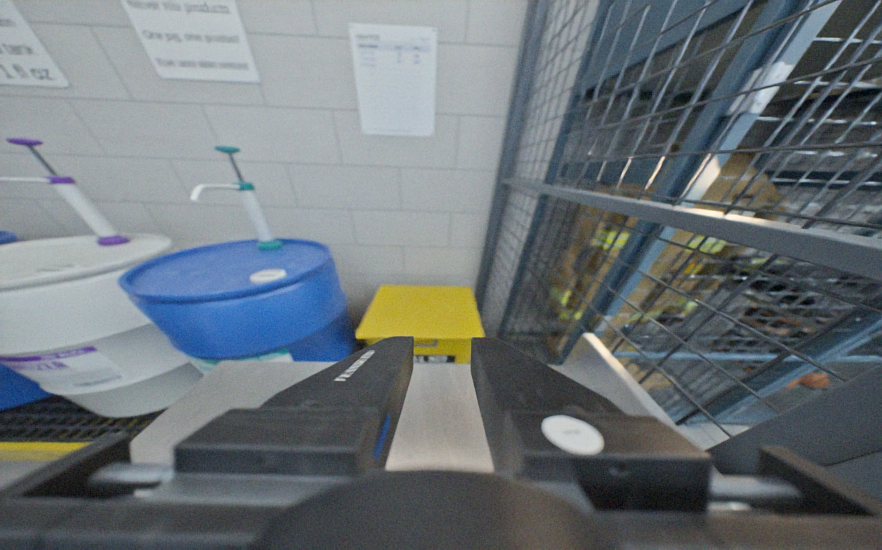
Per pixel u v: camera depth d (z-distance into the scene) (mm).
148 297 510
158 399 856
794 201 966
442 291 1085
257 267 697
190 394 290
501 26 659
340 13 642
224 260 736
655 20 471
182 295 509
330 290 755
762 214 757
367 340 830
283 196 942
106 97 749
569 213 991
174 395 882
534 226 996
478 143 833
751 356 694
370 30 661
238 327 587
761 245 162
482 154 854
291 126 799
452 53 692
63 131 804
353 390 74
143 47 679
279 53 690
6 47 677
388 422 69
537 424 52
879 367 118
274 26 656
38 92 741
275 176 896
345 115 781
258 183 911
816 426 136
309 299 677
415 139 824
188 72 712
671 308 1026
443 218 1002
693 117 729
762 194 710
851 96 664
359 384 77
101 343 686
